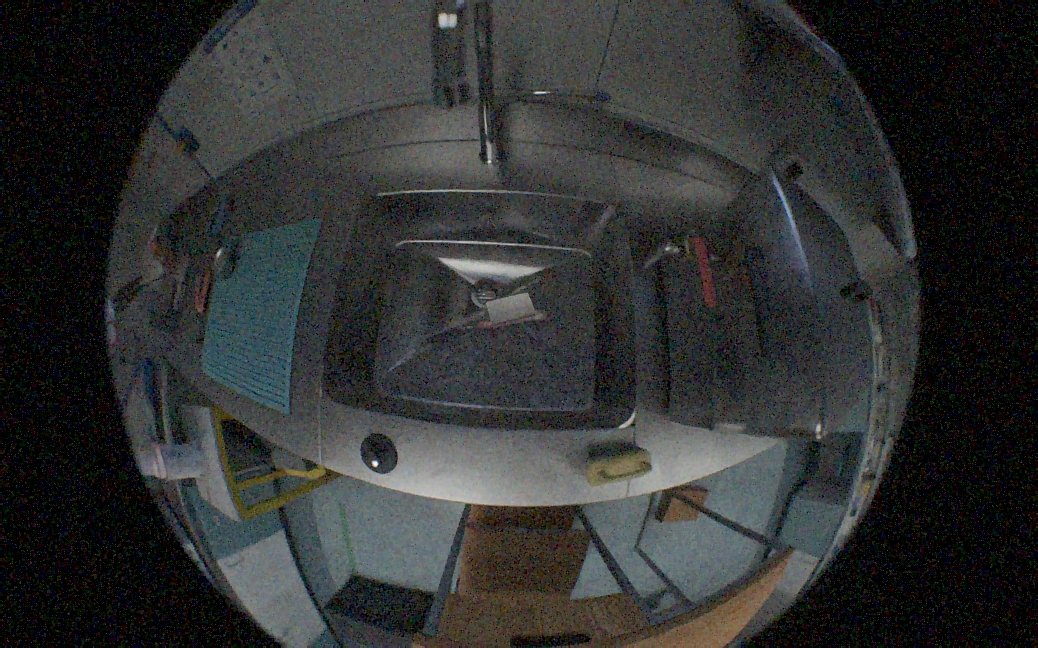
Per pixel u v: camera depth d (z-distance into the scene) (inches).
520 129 17.06
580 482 12.03
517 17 8.34
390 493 39.77
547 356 21.30
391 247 22.80
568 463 12.35
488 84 10.22
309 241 15.17
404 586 31.60
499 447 12.53
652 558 35.22
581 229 20.70
